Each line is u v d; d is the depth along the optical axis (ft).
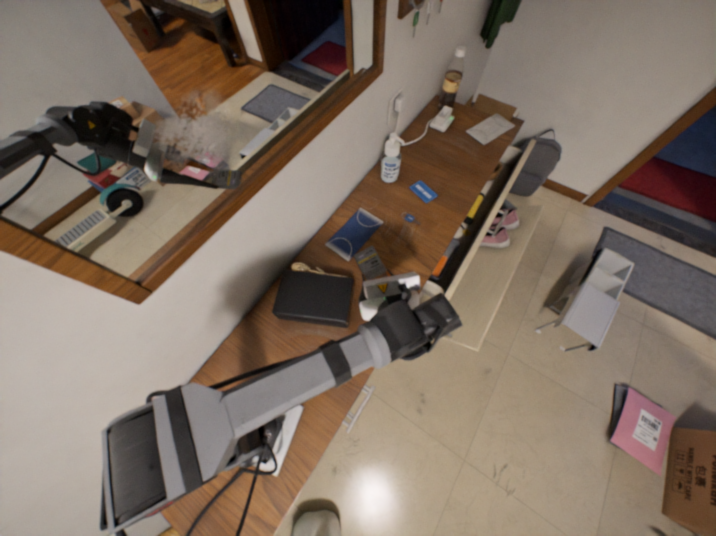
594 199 6.291
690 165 7.016
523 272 5.780
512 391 4.783
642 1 3.860
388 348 1.006
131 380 1.696
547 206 6.525
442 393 4.789
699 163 7.040
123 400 1.724
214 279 1.876
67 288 1.139
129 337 1.524
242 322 2.359
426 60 3.005
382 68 2.225
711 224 6.222
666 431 4.249
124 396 1.714
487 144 3.261
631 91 4.618
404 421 4.611
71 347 1.277
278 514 1.790
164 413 0.785
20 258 0.922
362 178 3.140
